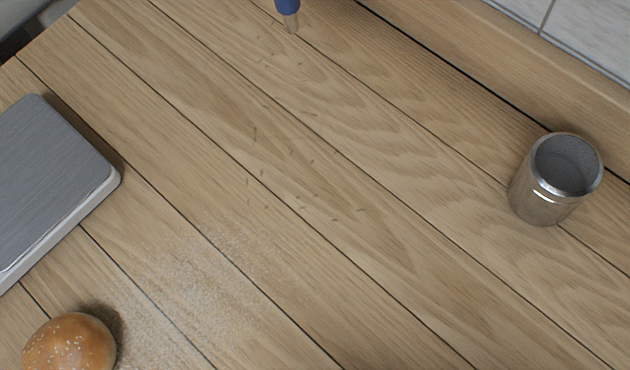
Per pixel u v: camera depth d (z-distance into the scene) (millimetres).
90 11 751
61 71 717
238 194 632
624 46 504
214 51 710
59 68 719
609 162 595
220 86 689
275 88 681
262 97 678
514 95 628
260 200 627
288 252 601
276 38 709
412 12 651
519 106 636
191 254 609
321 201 620
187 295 592
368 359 553
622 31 494
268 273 594
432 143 636
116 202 641
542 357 540
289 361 558
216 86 689
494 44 588
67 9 960
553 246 580
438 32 643
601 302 555
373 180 625
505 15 574
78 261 617
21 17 892
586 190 508
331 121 657
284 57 697
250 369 558
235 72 695
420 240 594
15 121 661
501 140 630
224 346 569
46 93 706
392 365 549
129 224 629
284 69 690
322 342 563
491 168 618
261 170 641
